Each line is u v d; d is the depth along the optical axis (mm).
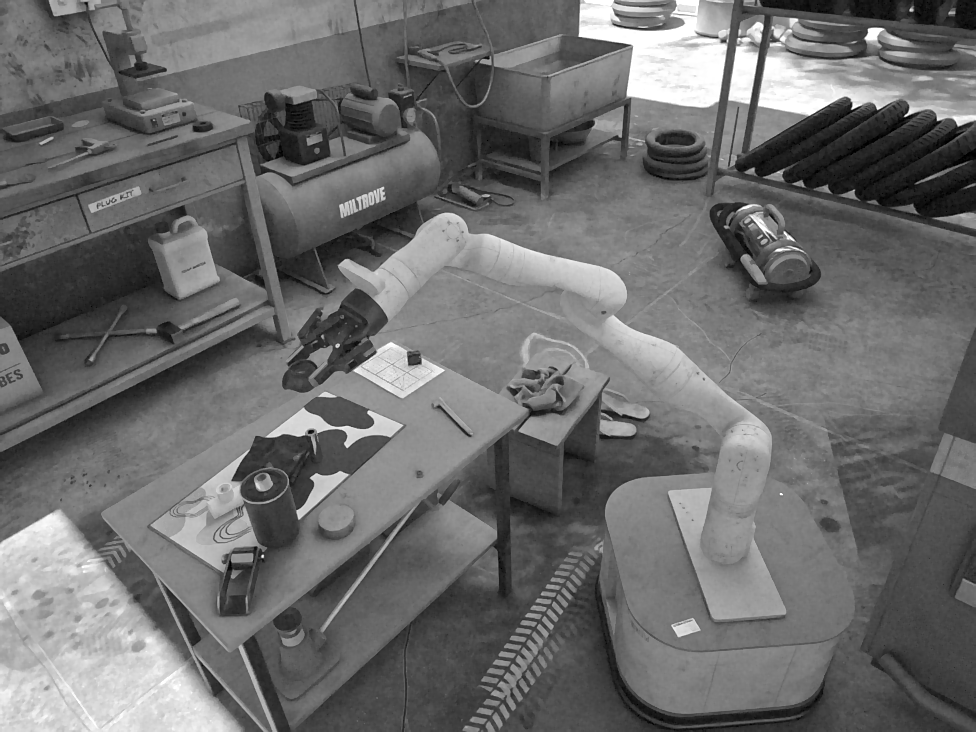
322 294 3115
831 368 2577
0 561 1982
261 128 2921
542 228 3575
